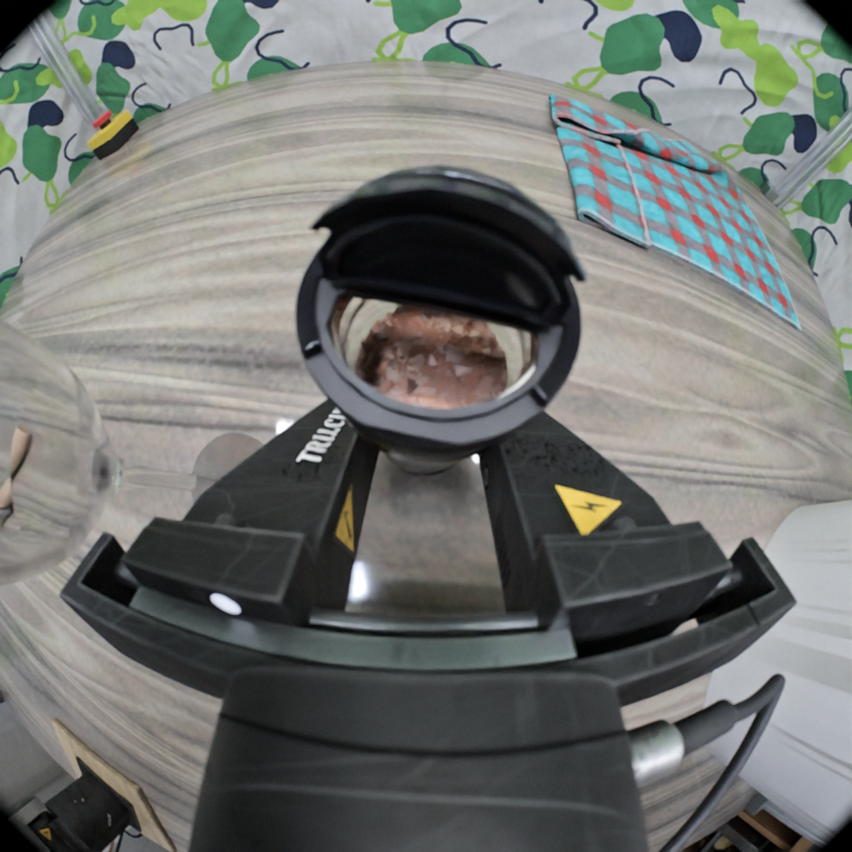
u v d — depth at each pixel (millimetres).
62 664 113
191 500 154
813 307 222
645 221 198
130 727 113
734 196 238
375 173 201
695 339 187
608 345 181
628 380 177
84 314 174
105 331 171
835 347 215
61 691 104
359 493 89
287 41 203
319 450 79
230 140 215
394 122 218
